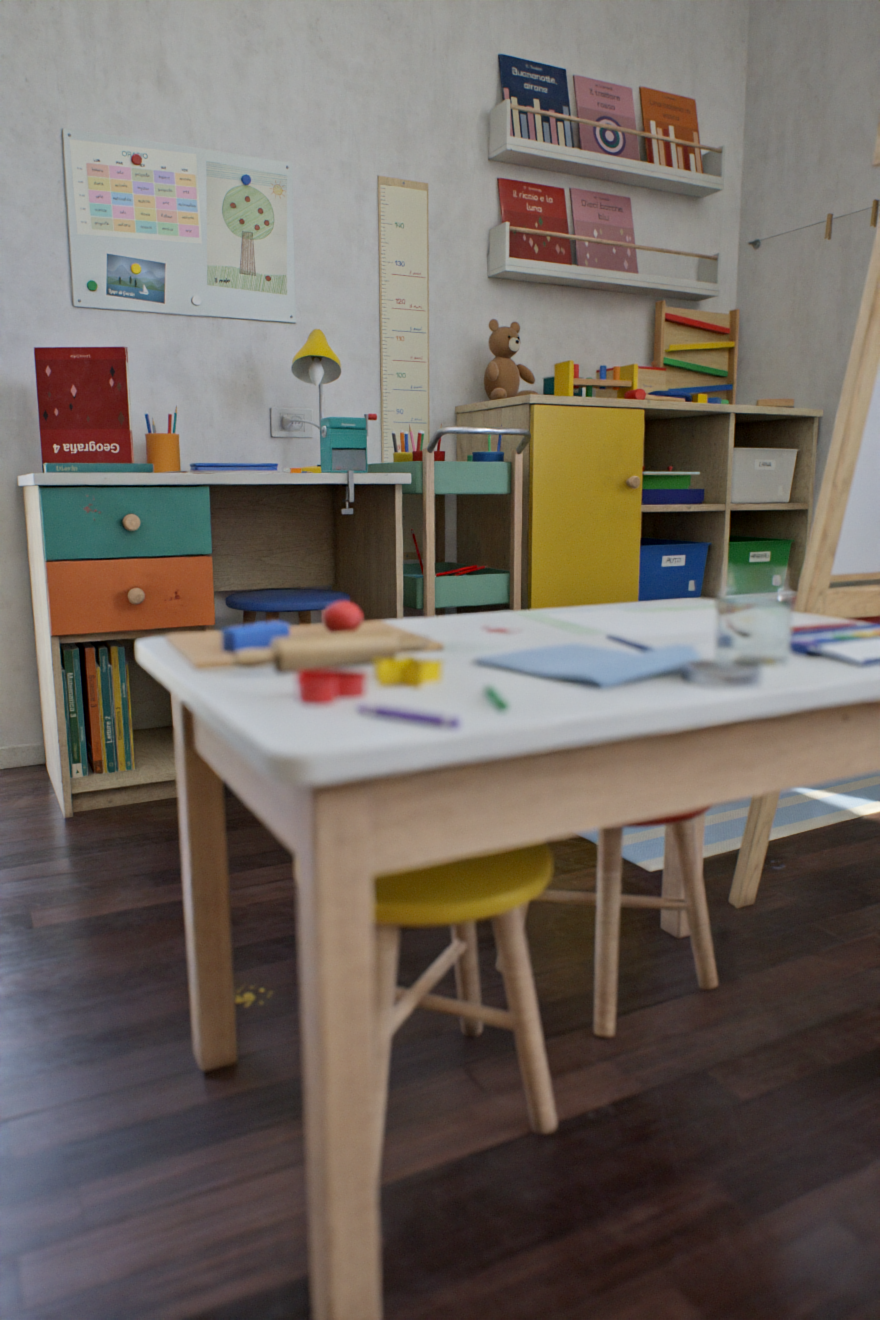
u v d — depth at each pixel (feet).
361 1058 2.349
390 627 3.654
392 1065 3.763
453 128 8.637
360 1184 2.410
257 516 8.222
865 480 4.534
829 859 5.818
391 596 7.565
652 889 5.402
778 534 10.021
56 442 7.054
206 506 6.621
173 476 6.450
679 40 9.585
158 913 5.113
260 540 8.269
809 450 9.561
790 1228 2.914
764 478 9.445
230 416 8.144
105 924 4.983
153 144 7.484
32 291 7.291
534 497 8.040
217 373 8.035
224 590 8.195
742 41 9.942
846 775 3.082
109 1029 4.013
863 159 8.872
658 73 9.535
